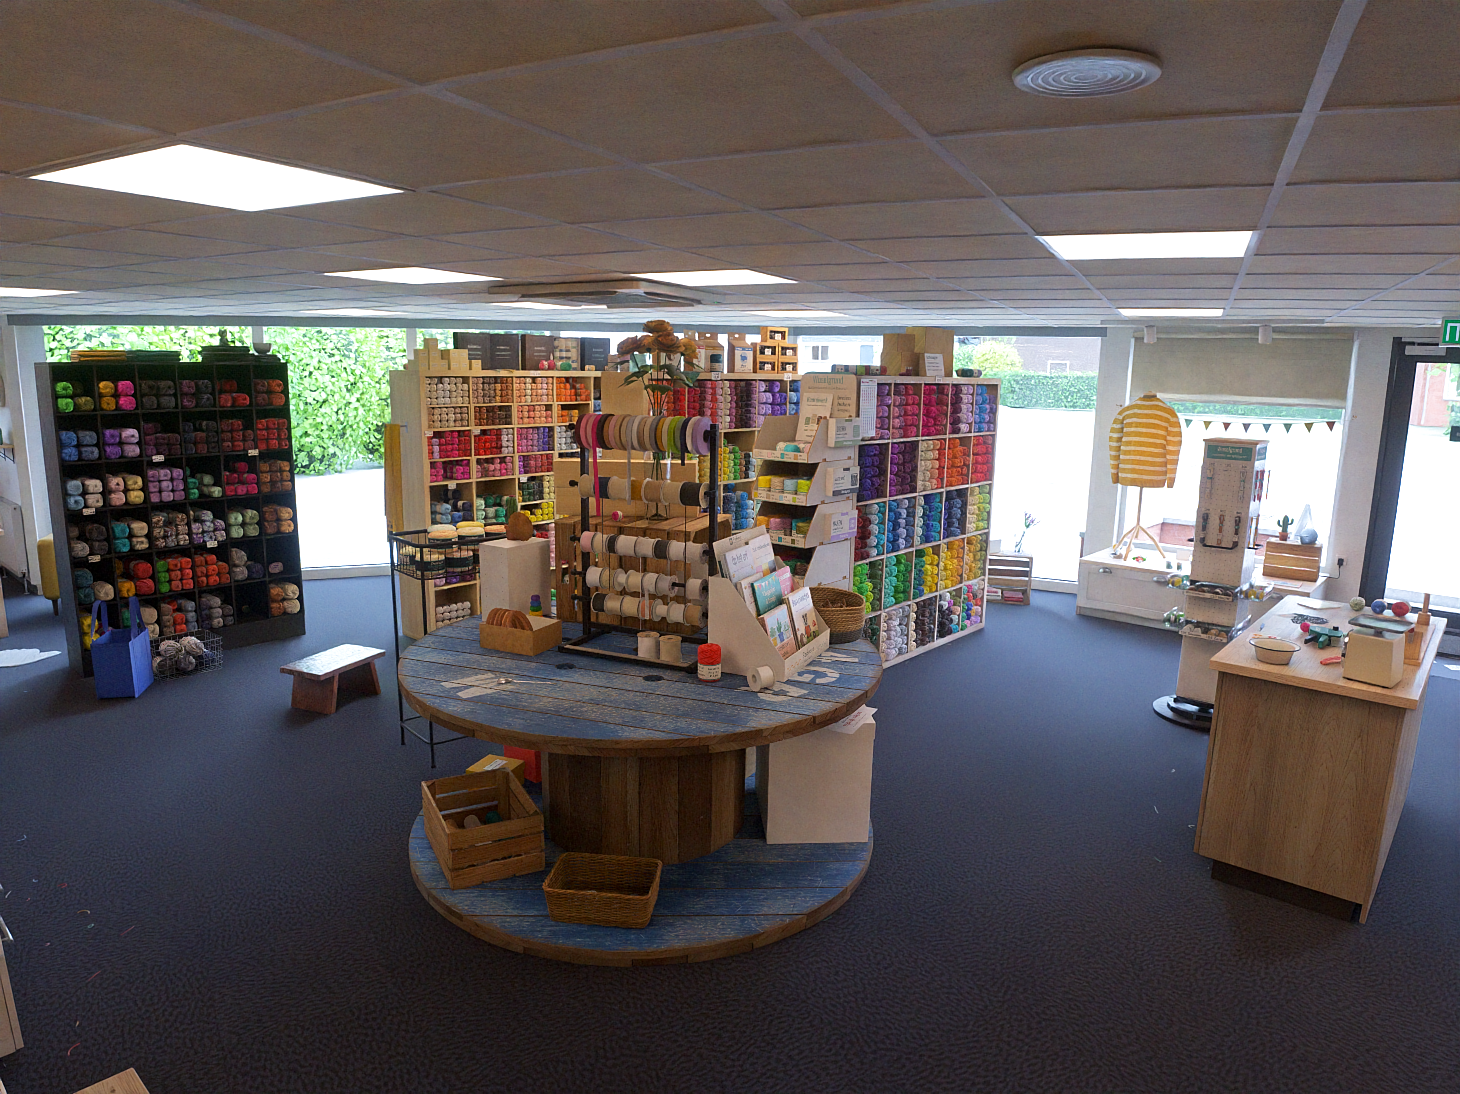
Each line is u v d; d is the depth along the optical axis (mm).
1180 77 1294
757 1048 2535
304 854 3508
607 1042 2548
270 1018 2591
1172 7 1045
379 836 3667
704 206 2467
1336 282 3753
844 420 5106
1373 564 6513
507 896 3168
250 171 1974
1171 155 1757
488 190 2264
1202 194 2112
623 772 3312
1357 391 6433
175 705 5023
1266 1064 2449
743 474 6478
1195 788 4195
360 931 3031
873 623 5765
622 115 1584
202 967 2804
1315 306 4925
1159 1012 2676
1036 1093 2366
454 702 3021
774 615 3361
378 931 3035
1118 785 4229
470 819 3577
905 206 2408
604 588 3602
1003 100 1447
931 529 6122
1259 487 4776
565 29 1174
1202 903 3253
